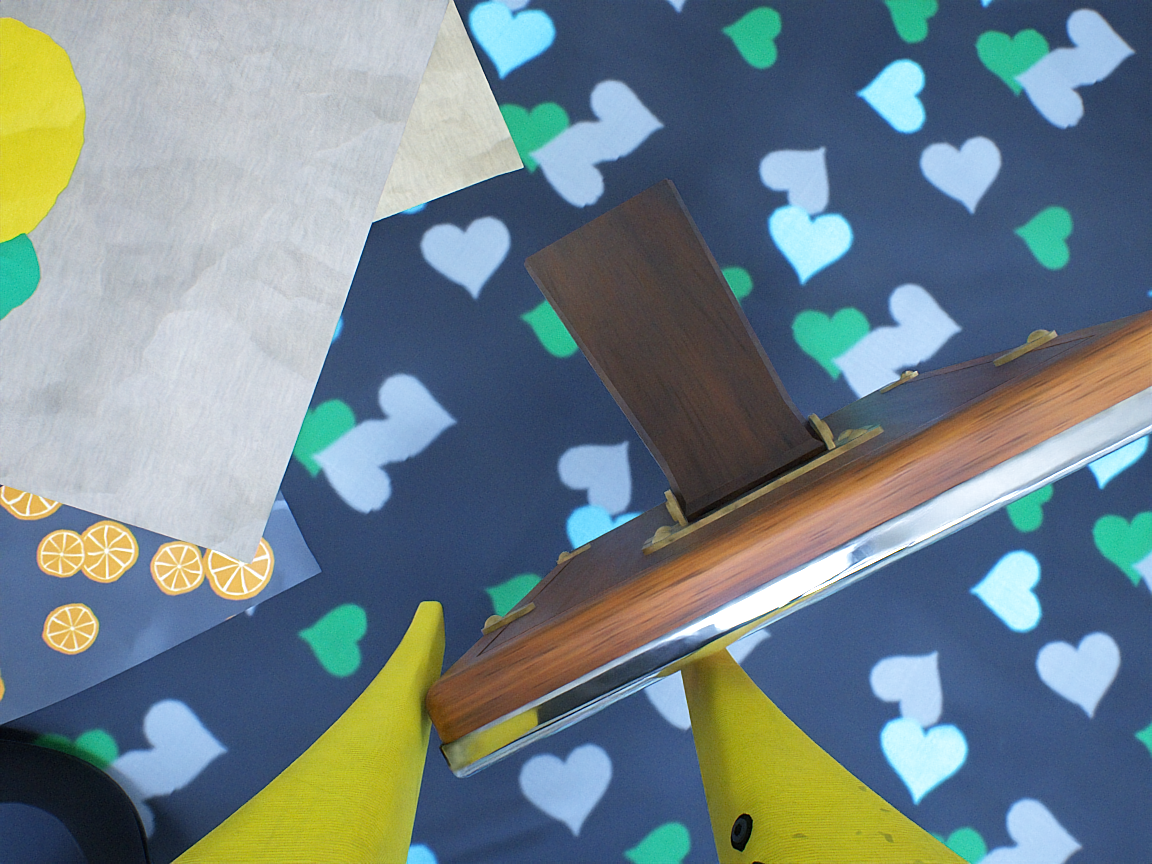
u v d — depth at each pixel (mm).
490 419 396
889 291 416
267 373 388
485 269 402
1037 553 409
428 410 394
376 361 395
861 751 394
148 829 369
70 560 376
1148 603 411
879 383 411
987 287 419
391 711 112
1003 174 425
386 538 388
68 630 370
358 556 386
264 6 402
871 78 425
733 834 95
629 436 400
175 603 377
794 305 411
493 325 400
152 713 374
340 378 393
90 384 381
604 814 383
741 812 97
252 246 392
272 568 381
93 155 389
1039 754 400
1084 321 421
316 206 395
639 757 387
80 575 375
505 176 407
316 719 378
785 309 411
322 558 385
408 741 110
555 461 396
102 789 354
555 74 413
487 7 414
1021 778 398
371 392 393
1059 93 432
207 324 387
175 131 394
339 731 108
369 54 404
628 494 397
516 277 403
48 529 376
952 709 399
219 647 378
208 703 376
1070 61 434
